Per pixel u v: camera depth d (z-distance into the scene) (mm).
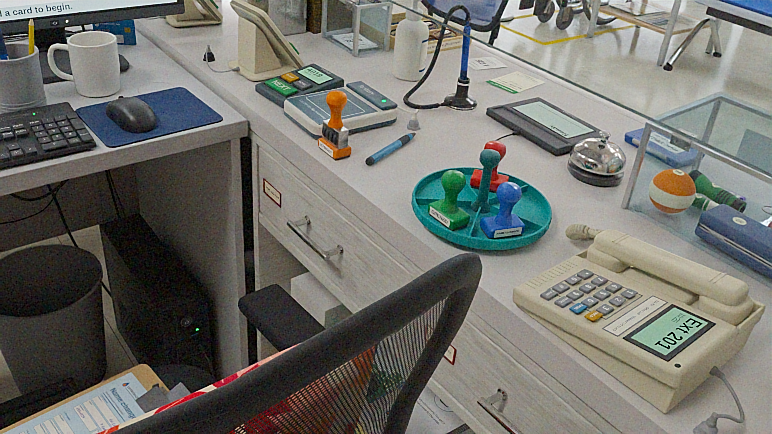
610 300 734
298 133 1107
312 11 1493
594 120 1244
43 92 1143
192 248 1525
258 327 939
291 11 1471
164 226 1651
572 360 724
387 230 939
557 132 1149
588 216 964
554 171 1068
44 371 1522
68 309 1453
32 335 1451
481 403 826
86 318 1519
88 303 1507
